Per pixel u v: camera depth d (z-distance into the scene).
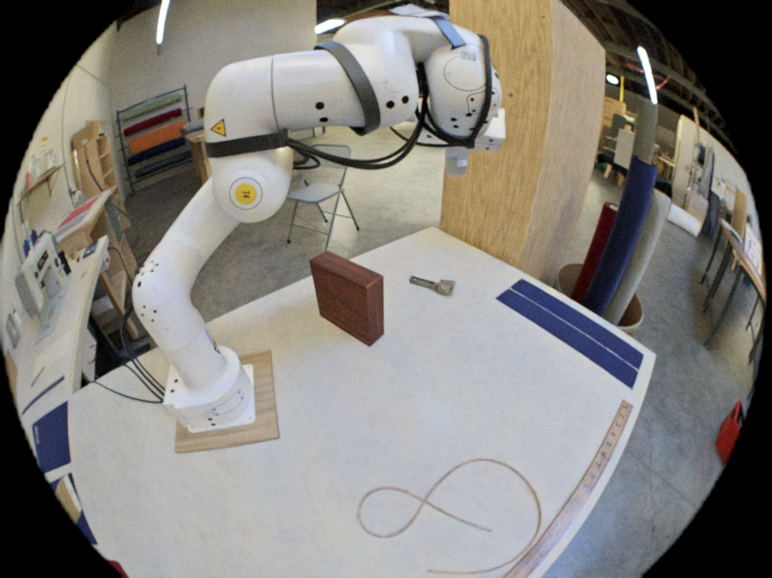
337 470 0.393
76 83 1.118
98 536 0.168
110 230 1.680
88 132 1.707
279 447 0.418
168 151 5.156
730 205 4.288
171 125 4.616
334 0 6.734
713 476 0.483
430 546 0.299
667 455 0.861
